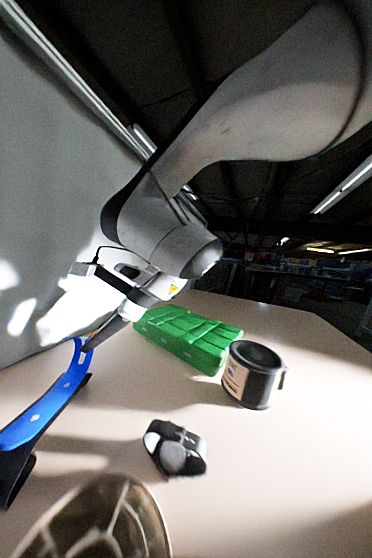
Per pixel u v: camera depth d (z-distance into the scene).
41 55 0.221
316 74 0.104
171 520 0.142
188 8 1.033
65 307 0.368
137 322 0.464
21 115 0.229
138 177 0.175
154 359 0.357
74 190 0.318
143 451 0.189
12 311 0.277
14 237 0.255
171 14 0.994
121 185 0.417
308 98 0.112
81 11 1.112
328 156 2.027
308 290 4.918
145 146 2.297
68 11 1.131
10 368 0.287
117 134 0.355
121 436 0.202
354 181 2.235
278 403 0.279
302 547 0.136
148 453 0.182
